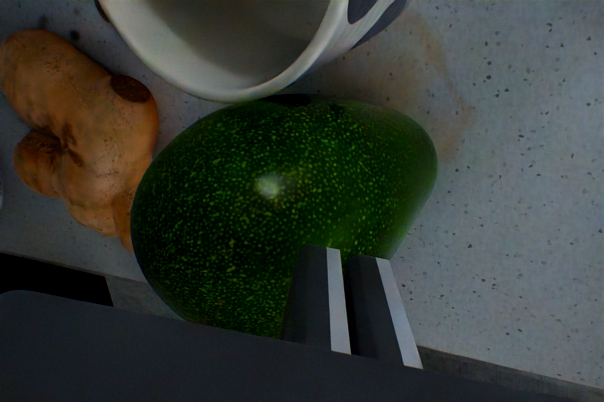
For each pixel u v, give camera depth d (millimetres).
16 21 314
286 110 158
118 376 57
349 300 115
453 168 218
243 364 62
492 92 200
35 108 272
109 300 638
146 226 147
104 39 286
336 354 67
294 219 142
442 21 199
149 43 183
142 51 180
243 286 142
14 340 58
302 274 115
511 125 201
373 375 65
